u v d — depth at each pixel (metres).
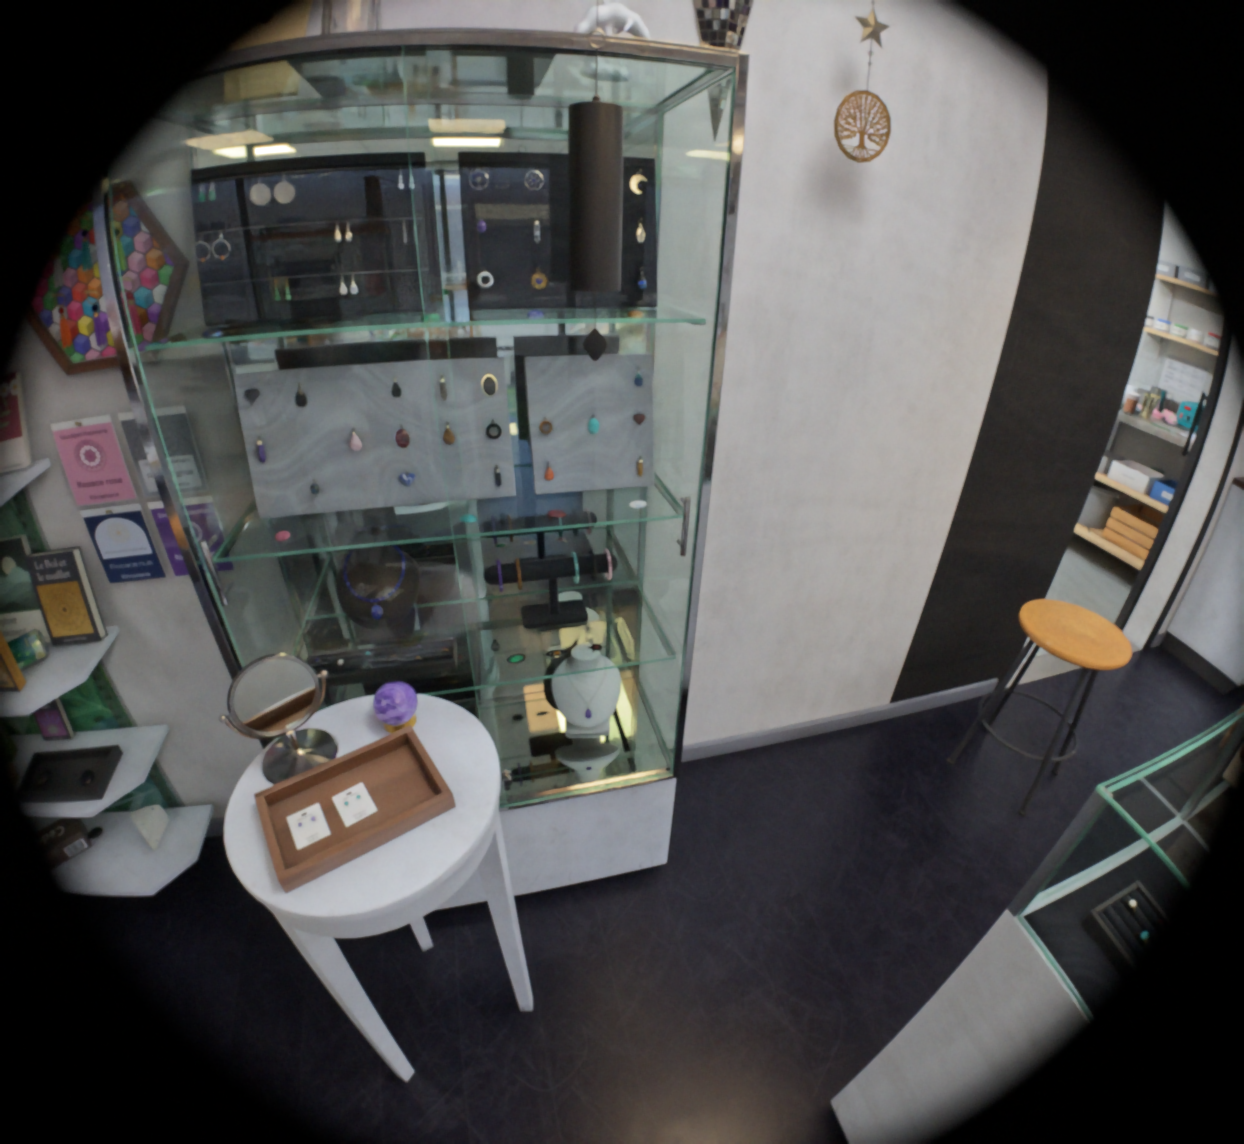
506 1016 1.202
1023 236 1.259
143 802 1.434
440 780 0.782
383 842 0.718
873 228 1.171
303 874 0.654
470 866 0.757
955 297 1.300
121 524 1.066
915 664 1.962
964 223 1.210
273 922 1.345
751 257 1.145
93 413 0.960
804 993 1.254
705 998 1.249
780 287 1.191
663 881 1.515
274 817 0.736
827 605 1.701
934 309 1.303
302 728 0.890
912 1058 0.752
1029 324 1.389
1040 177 1.190
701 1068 1.116
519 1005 1.196
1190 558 2.186
